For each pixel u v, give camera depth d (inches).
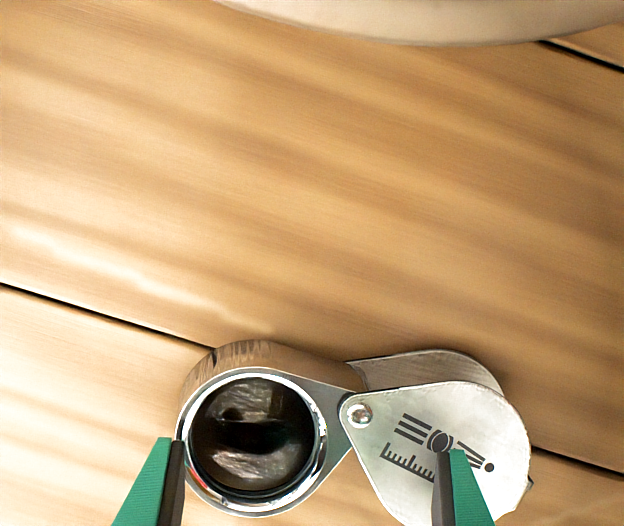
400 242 9.77
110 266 9.92
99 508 10.32
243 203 9.77
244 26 9.50
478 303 9.83
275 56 9.53
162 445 9.05
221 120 9.65
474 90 9.50
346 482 10.17
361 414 9.16
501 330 9.86
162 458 8.93
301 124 9.63
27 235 9.90
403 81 9.52
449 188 9.66
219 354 9.72
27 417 10.20
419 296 9.84
